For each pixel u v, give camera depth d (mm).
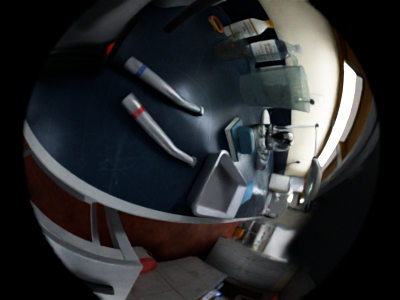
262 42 227
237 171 244
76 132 58
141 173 118
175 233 1260
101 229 561
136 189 113
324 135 443
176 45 122
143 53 93
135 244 815
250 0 107
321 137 474
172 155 138
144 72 90
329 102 275
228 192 286
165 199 145
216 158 177
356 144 102
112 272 60
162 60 114
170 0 55
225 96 228
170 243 1198
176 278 750
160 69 116
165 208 146
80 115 59
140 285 379
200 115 166
